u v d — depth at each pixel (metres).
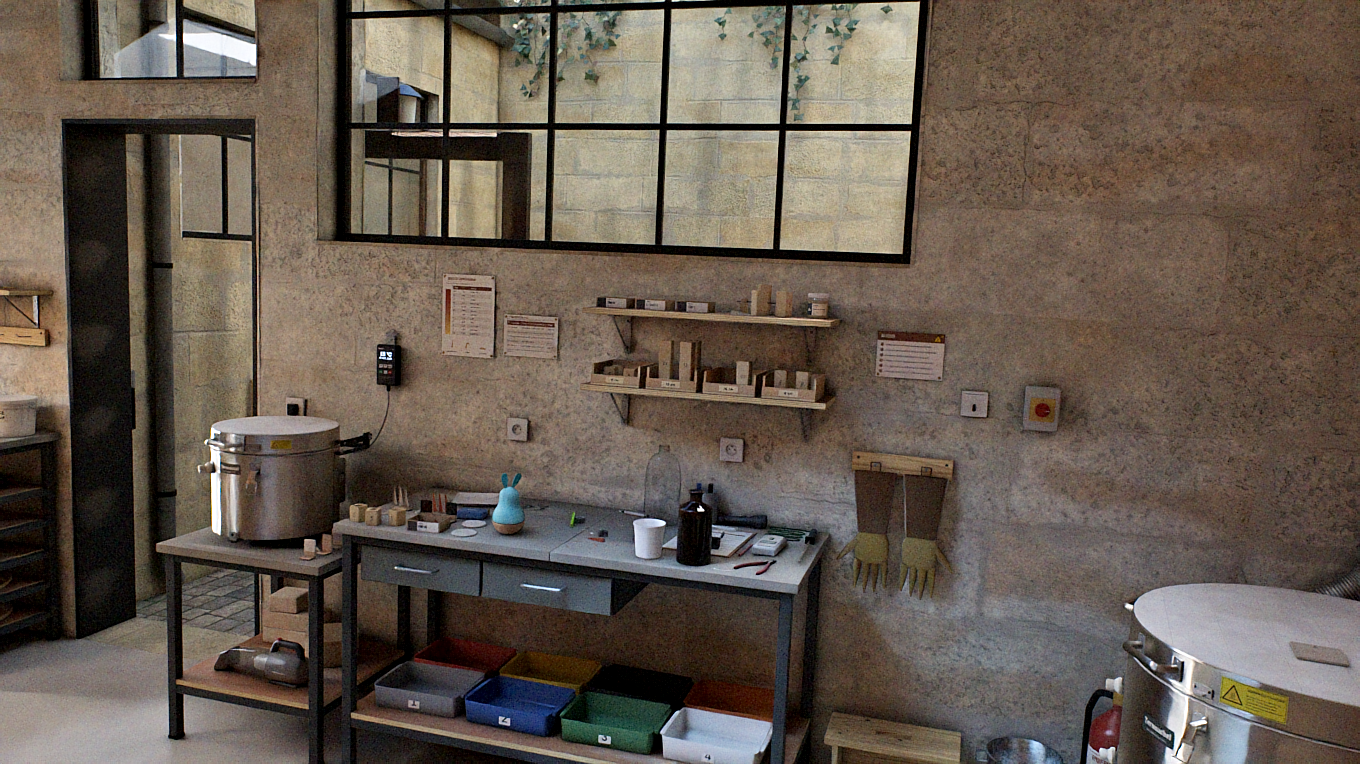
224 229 5.305
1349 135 2.806
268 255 3.850
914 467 3.213
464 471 3.703
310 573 3.216
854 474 3.236
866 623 3.330
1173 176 2.936
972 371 3.154
